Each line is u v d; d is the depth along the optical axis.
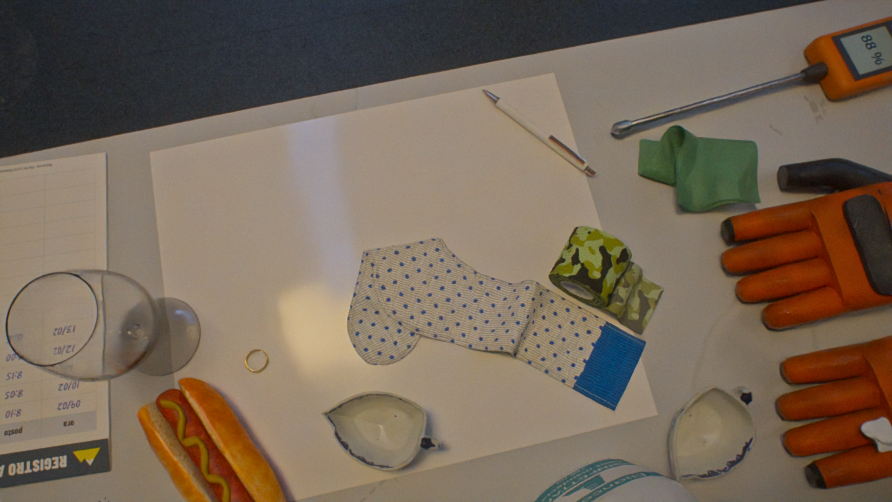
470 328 0.512
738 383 0.508
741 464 0.491
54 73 1.548
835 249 0.489
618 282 0.506
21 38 1.574
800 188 0.554
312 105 0.569
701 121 0.570
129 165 0.551
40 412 0.491
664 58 0.586
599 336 0.512
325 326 0.515
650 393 0.504
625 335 0.513
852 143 0.566
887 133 0.569
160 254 0.529
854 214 0.486
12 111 1.520
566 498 0.418
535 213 0.543
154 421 0.451
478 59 1.572
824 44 0.562
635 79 0.580
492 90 0.573
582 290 0.510
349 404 0.470
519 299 0.503
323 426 0.494
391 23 1.597
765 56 0.589
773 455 0.493
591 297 0.497
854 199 0.489
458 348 0.511
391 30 1.591
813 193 0.552
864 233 0.483
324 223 0.538
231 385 0.501
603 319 0.517
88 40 1.574
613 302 0.500
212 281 0.523
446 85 0.576
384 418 0.488
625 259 0.486
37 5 1.600
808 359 0.488
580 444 0.494
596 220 0.542
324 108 0.568
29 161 0.551
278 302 0.519
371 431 0.486
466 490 0.484
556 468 0.489
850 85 0.551
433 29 1.594
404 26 1.595
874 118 0.573
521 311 0.495
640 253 0.536
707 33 0.594
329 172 0.550
